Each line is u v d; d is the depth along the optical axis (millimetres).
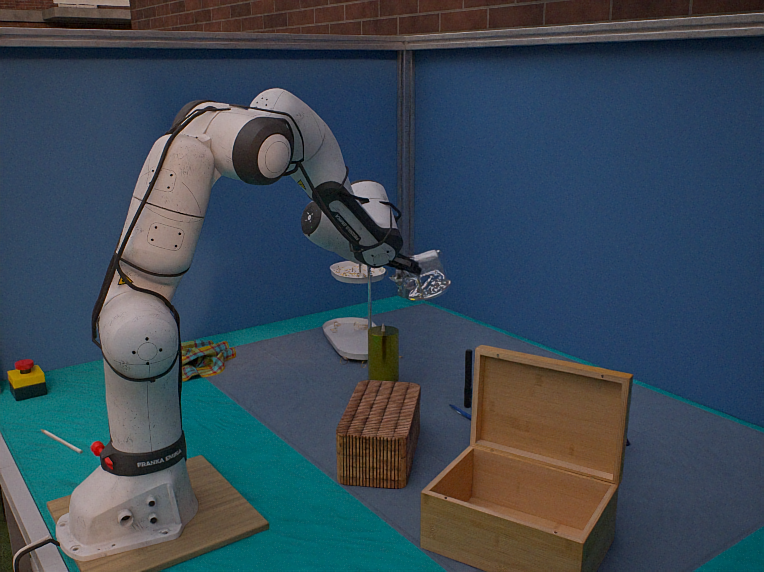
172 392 1185
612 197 1788
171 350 1090
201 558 1169
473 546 1131
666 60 1613
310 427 1592
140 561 1142
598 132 1789
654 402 1697
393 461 1339
